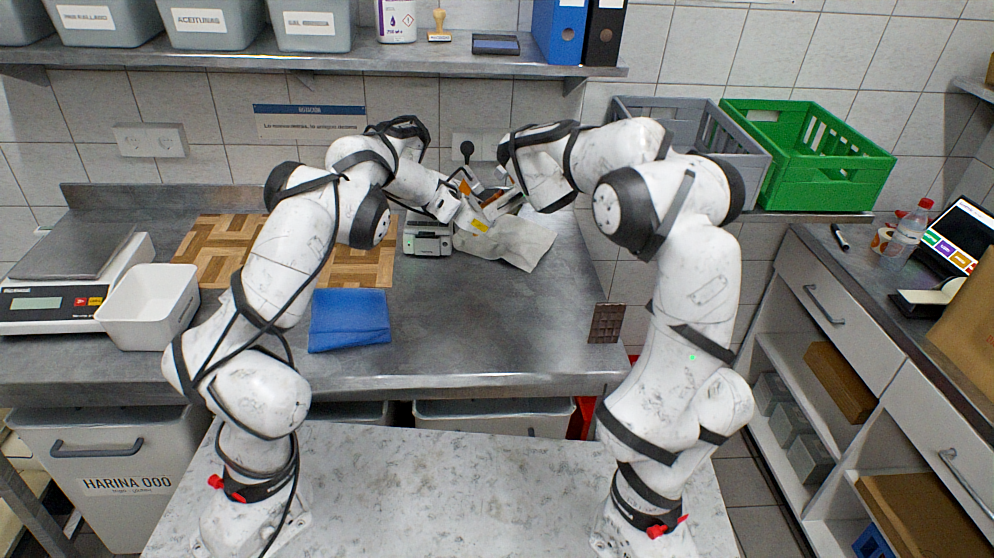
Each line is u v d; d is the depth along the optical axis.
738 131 1.418
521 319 1.363
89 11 1.133
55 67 1.430
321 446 1.186
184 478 1.110
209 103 1.515
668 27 1.483
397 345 1.271
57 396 1.190
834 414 1.828
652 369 0.800
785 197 1.360
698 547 1.051
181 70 1.459
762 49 1.535
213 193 1.657
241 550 0.958
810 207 1.383
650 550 0.953
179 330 1.234
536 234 1.639
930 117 1.694
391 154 1.115
